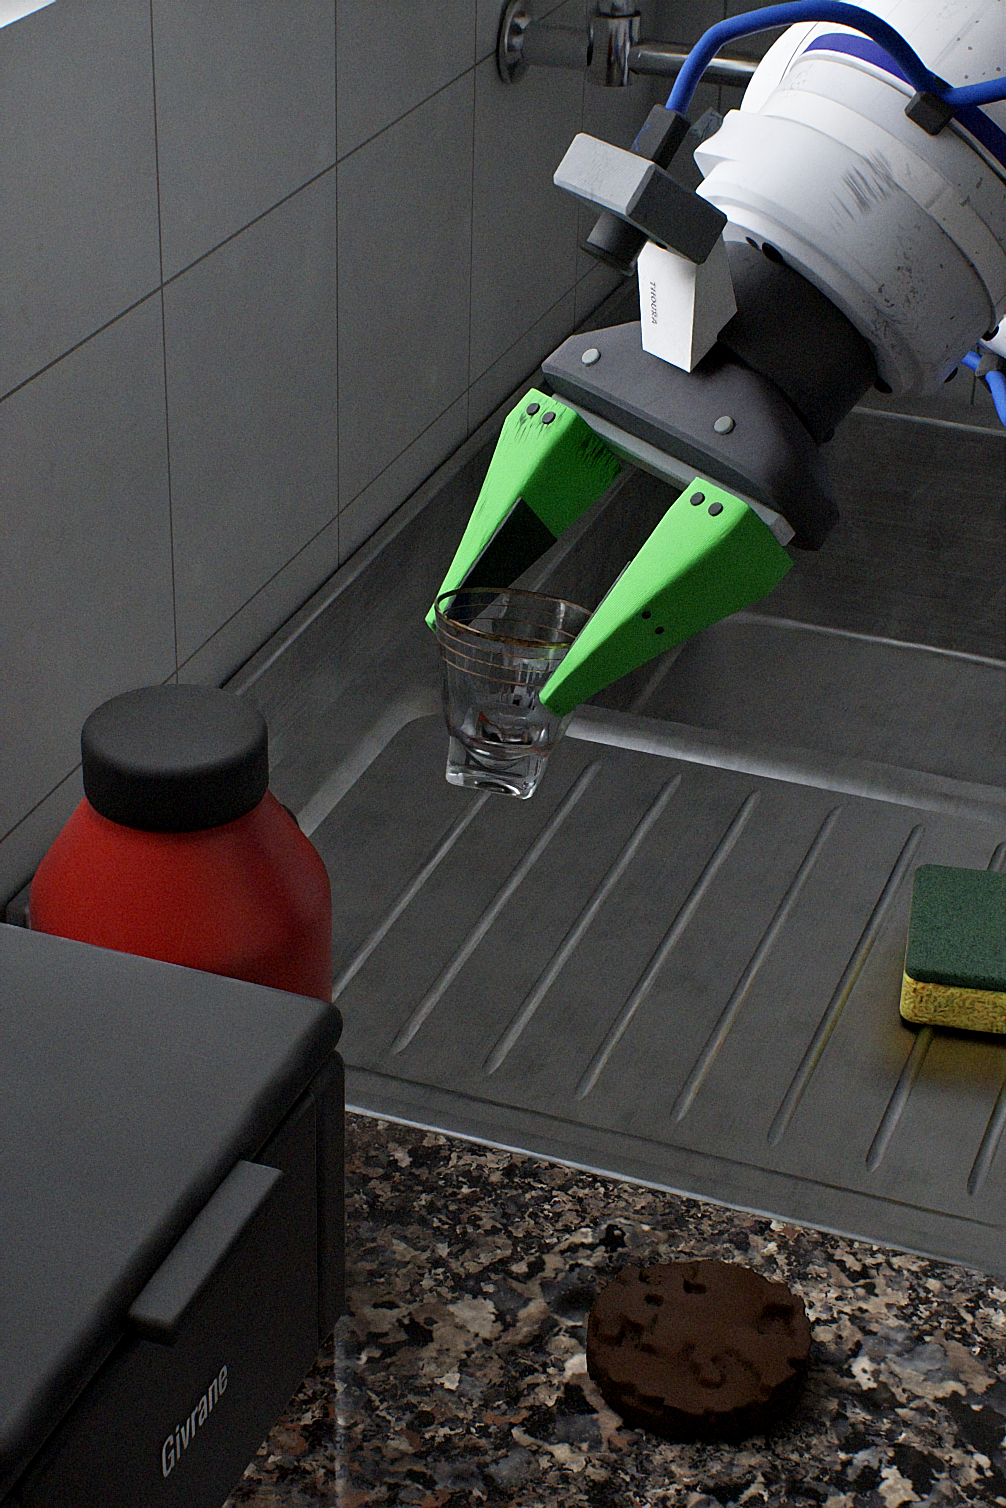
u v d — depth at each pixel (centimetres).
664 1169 118.1
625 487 181.5
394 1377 105.5
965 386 194.4
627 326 82.7
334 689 153.0
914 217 78.1
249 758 95.7
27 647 120.3
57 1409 57.8
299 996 70.3
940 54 78.4
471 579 82.7
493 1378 105.6
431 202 156.3
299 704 148.4
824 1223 115.1
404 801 145.7
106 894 96.1
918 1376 106.3
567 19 172.5
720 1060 126.3
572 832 143.4
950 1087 124.9
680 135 76.8
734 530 77.0
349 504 153.4
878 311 78.9
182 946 95.7
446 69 154.4
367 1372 105.7
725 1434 102.5
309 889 98.8
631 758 150.3
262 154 133.4
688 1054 126.6
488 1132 119.9
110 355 122.4
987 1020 127.9
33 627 120.5
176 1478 65.2
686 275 77.9
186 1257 61.9
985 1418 104.4
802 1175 119.1
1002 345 94.5
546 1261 111.6
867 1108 123.4
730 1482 101.2
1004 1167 120.0
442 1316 108.6
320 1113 70.0
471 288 165.5
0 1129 65.1
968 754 185.3
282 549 145.6
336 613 151.0
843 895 138.8
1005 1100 123.7
